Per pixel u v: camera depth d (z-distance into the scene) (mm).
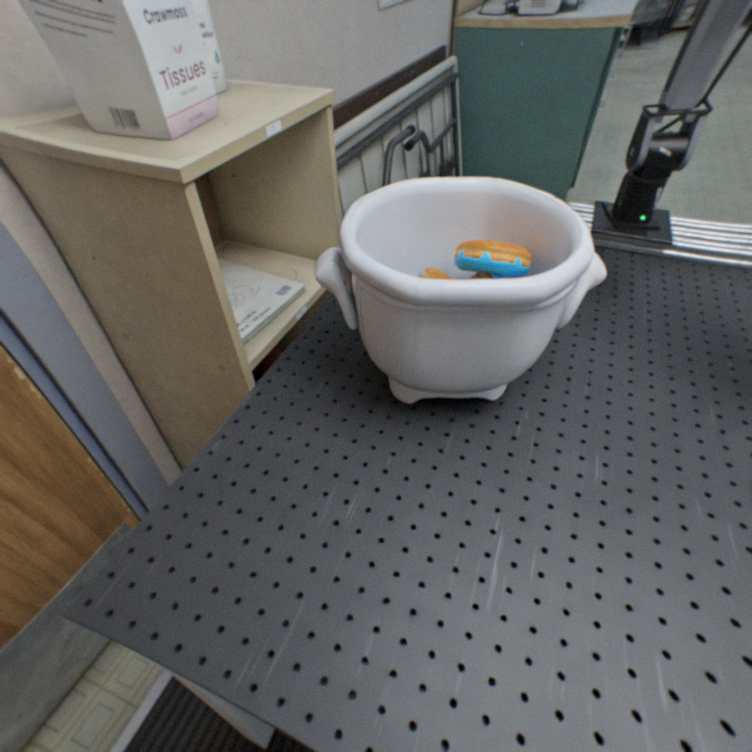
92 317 761
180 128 546
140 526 473
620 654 385
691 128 757
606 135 3471
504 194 571
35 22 499
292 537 462
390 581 429
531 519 472
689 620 405
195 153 507
